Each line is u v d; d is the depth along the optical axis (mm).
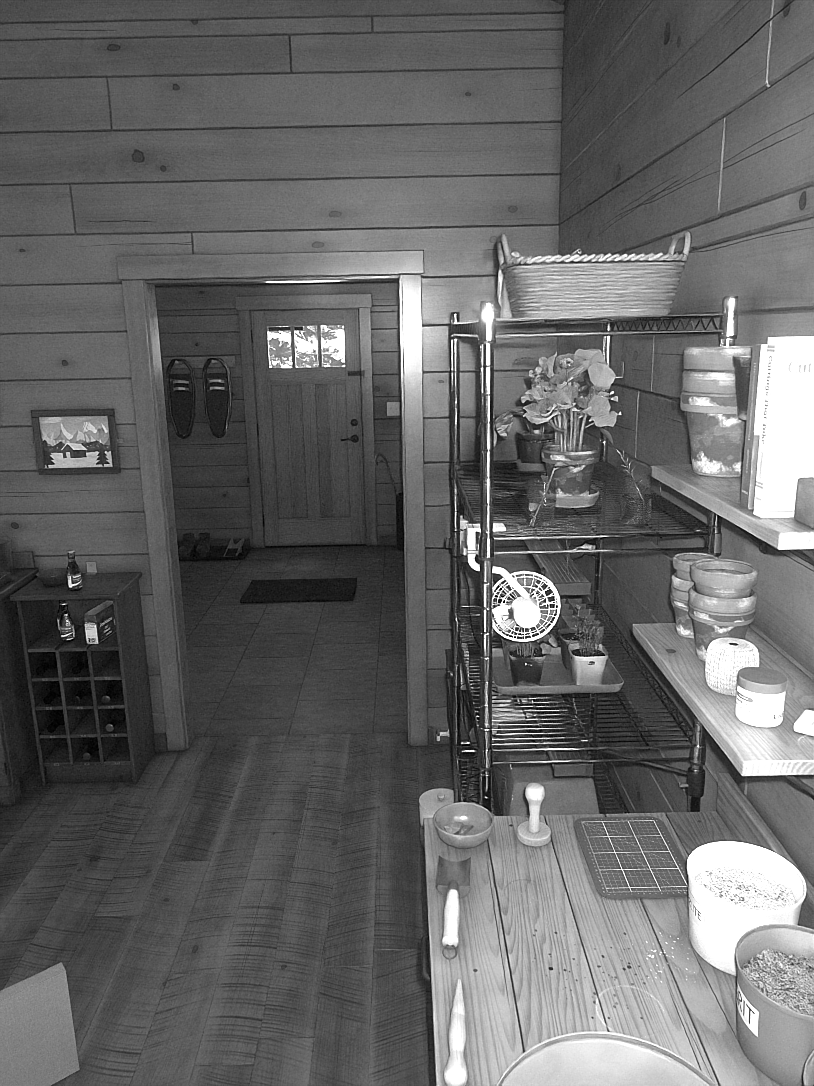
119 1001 2387
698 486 1287
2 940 2638
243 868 2970
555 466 1673
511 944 1317
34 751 3563
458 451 2430
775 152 1404
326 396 7115
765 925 1168
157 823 3255
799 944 1166
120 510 3560
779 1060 1055
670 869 1484
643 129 2146
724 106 1616
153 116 3187
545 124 3204
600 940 1322
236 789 3487
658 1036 1142
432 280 3340
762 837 1448
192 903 2792
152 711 3787
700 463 1375
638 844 1558
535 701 2090
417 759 3701
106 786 3530
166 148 3215
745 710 1161
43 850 3098
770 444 1045
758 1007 1063
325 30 3120
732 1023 1160
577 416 1817
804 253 1311
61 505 3553
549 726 1956
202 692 4439
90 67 3145
